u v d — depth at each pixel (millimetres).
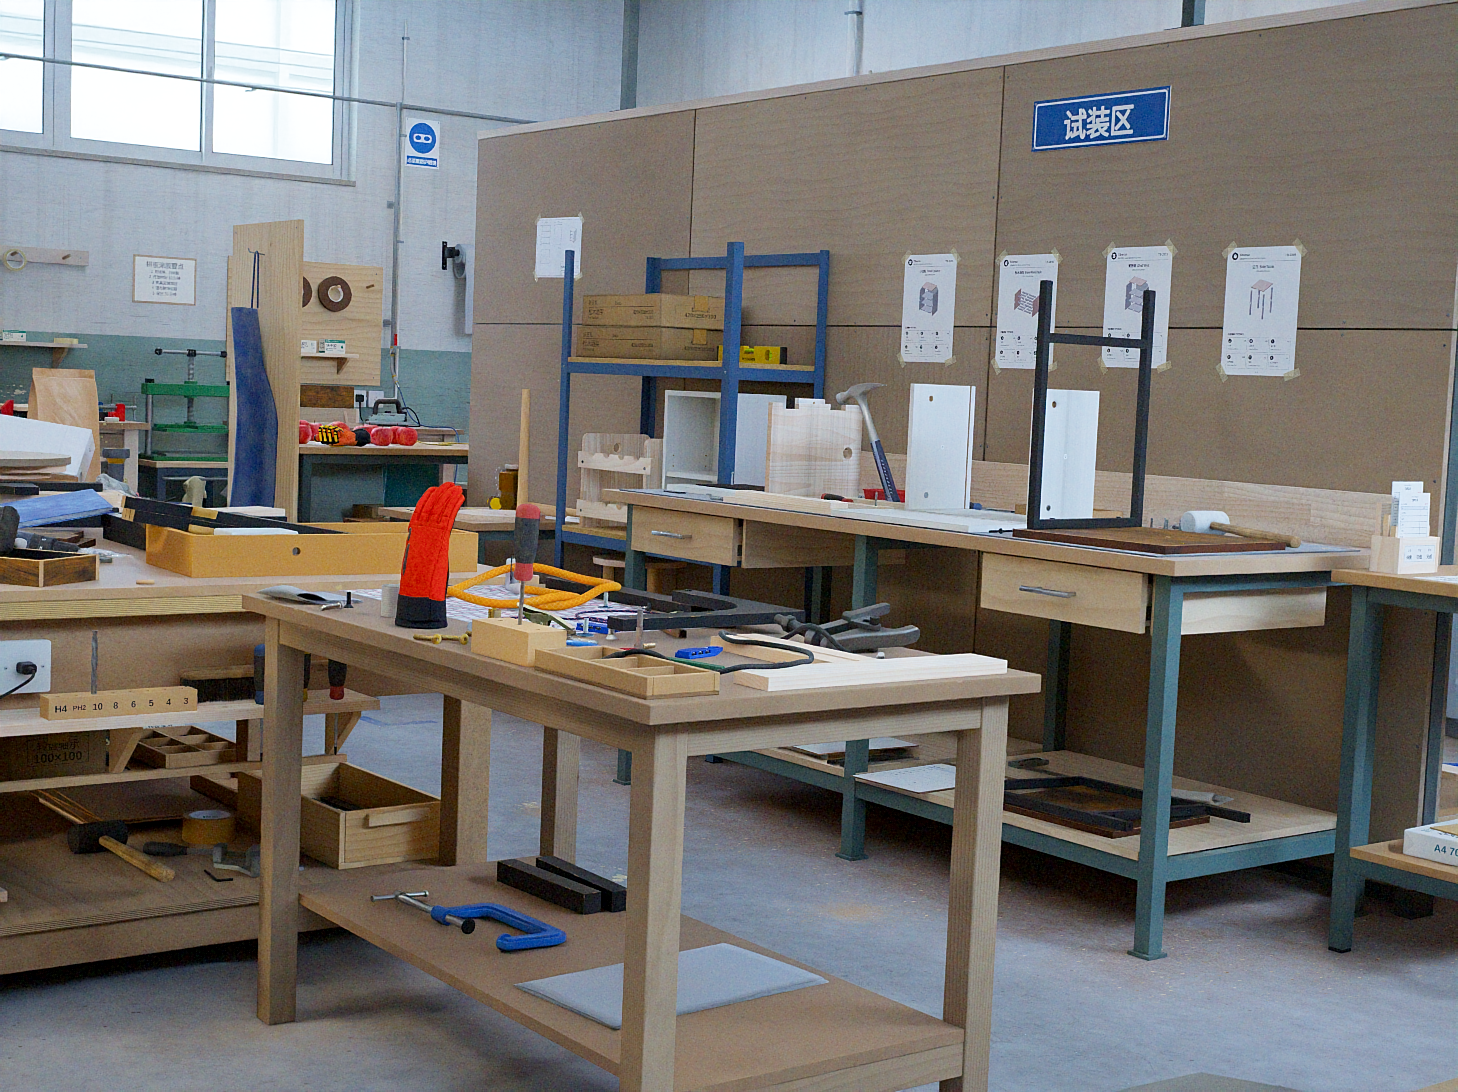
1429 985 3871
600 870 4493
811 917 4173
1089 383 5085
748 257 6190
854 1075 2678
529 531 2691
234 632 3539
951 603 5505
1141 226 4939
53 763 4455
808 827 5018
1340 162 4473
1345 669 4484
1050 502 4495
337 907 3283
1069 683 5157
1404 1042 3516
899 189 5648
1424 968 3987
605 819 5011
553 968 2998
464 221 10735
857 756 4672
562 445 6418
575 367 6354
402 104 10360
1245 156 4682
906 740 5129
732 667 2567
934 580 5559
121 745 3374
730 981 2952
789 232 6047
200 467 9359
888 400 5700
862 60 9721
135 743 3361
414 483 8281
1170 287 4869
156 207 9720
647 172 6642
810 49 10037
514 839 4756
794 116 6019
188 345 9880
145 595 3370
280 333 7359
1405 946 4144
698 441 6112
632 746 2465
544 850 3684
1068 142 5125
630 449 6494
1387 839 4404
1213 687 4783
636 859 2462
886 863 4674
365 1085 3091
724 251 6310
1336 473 4495
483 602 3232
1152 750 3948
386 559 3743
